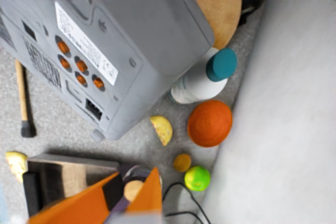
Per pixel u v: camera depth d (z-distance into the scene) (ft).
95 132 0.947
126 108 0.603
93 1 0.340
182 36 0.438
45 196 1.283
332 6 0.671
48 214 0.199
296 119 0.766
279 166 0.825
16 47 0.694
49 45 0.556
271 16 1.010
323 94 0.664
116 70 0.471
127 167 1.187
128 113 0.633
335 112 0.616
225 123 1.207
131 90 0.502
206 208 1.550
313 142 0.679
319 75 0.688
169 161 1.387
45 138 1.158
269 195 0.863
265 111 0.963
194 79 0.678
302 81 0.759
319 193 0.635
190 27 0.464
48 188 1.266
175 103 1.202
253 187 0.984
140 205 0.180
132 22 0.365
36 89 1.033
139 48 0.373
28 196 1.052
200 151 1.395
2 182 1.235
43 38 0.543
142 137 1.266
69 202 0.233
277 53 0.927
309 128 0.702
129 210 0.171
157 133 1.215
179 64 0.431
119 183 0.394
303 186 0.698
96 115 0.818
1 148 1.139
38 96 1.050
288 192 0.761
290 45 0.848
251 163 1.026
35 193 1.053
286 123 0.815
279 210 0.795
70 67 0.636
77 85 0.666
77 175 1.260
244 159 1.096
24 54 0.705
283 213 0.773
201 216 1.635
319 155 0.651
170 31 0.418
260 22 1.106
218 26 0.789
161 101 1.181
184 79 0.726
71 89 0.758
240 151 1.149
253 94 1.086
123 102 0.580
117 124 0.759
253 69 1.118
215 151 1.418
